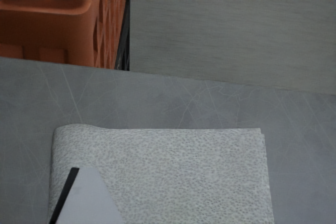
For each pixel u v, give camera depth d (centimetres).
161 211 65.9
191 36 155.7
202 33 154.8
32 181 67.7
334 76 159.2
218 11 150.3
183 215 65.7
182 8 150.7
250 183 67.4
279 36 153.1
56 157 68.0
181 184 67.4
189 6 150.2
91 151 68.0
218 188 67.2
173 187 67.2
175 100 72.9
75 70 74.5
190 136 70.2
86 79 74.0
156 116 71.9
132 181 67.3
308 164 69.6
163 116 71.9
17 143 69.8
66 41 89.6
